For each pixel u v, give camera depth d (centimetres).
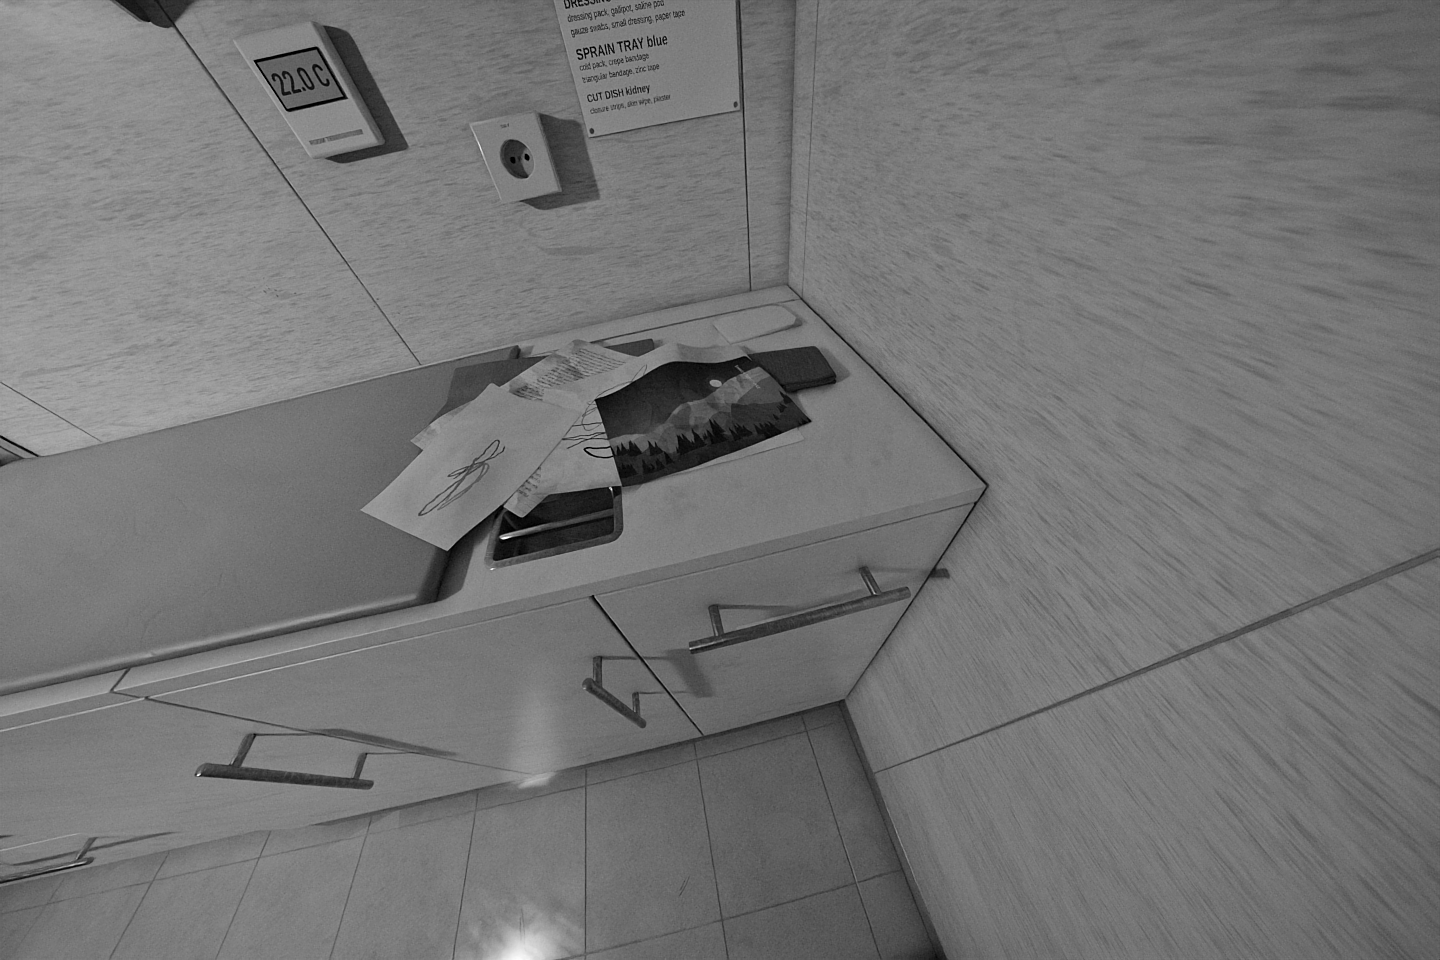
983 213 26.3
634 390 43.8
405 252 52.4
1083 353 22.1
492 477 39.3
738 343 53.7
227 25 35.6
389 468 42.1
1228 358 16.1
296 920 79.9
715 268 62.7
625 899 77.2
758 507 33.2
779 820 83.2
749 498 34.0
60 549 40.0
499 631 33.0
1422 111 10.7
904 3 28.1
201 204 44.2
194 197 43.7
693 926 73.5
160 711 32.1
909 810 65.2
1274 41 12.9
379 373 63.6
